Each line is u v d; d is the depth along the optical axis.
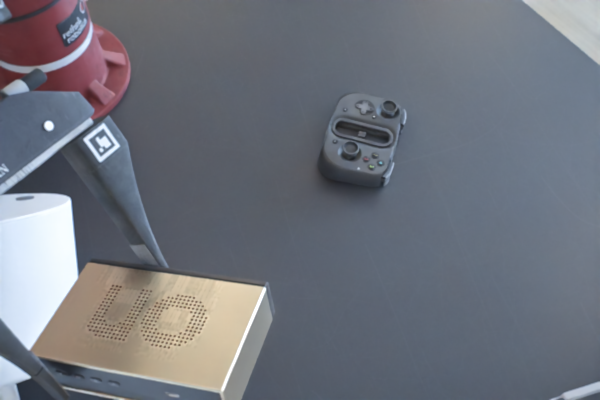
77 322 0.456
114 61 1.005
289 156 0.953
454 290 0.857
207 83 1.016
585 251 0.894
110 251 0.865
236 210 0.904
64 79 0.929
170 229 0.885
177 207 0.903
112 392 0.445
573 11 2.369
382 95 1.018
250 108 0.995
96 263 0.495
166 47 1.050
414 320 0.834
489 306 0.848
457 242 0.893
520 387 0.796
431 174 0.948
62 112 0.443
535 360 0.814
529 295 0.858
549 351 0.821
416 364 0.805
